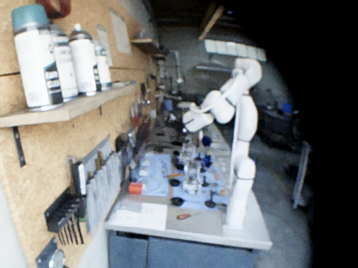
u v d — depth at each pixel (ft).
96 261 3.744
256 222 2.818
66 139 2.152
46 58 1.080
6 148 1.465
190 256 3.322
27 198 1.731
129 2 5.242
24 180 1.675
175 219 3.406
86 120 2.513
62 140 2.088
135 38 5.089
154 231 3.357
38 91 1.167
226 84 1.789
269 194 7.804
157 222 3.428
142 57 5.991
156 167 5.140
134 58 4.844
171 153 5.779
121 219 3.670
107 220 3.740
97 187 2.791
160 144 6.518
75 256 2.642
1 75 1.370
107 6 2.971
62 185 2.182
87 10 2.282
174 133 7.392
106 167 3.030
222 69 15.515
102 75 1.928
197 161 5.104
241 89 1.723
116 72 3.457
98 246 3.731
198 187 3.756
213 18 7.643
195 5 11.057
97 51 1.806
